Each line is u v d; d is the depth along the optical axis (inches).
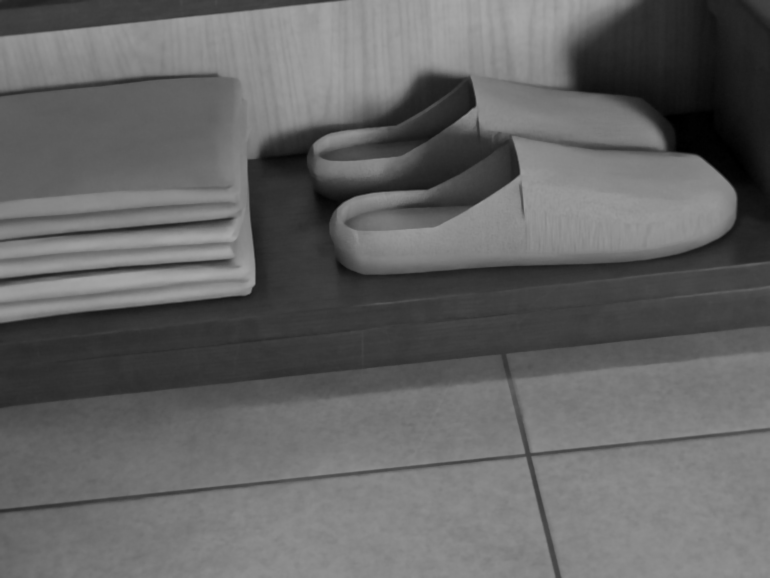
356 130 40.07
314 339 34.05
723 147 39.63
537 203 33.70
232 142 35.02
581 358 36.23
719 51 38.77
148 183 33.11
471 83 39.64
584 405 34.35
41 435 35.40
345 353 34.30
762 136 35.93
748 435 32.67
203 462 33.73
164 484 33.09
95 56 40.13
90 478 33.58
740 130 37.74
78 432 35.36
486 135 37.89
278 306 33.95
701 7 40.39
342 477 32.69
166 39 39.99
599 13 40.31
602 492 31.31
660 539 29.74
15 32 29.84
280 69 40.64
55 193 33.05
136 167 33.89
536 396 34.89
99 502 32.71
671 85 41.56
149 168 33.78
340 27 40.09
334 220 35.17
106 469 33.84
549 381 35.42
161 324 33.71
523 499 31.35
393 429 34.21
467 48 40.63
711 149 39.58
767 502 30.49
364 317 33.81
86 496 32.96
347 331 34.00
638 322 34.32
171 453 34.18
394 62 40.72
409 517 31.17
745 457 31.95
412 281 34.44
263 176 40.80
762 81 35.39
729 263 33.77
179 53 40.22
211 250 33.69
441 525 30.82
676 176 34.67
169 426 35.22
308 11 39.80
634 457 32.33
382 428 34.29
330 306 33.72
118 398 36.59
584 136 37.67
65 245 33.58
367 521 31.18
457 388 35.53
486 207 34.03
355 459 33.26
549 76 41.20
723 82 38.75
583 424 33.66
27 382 34.22
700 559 29.08
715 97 39.70
